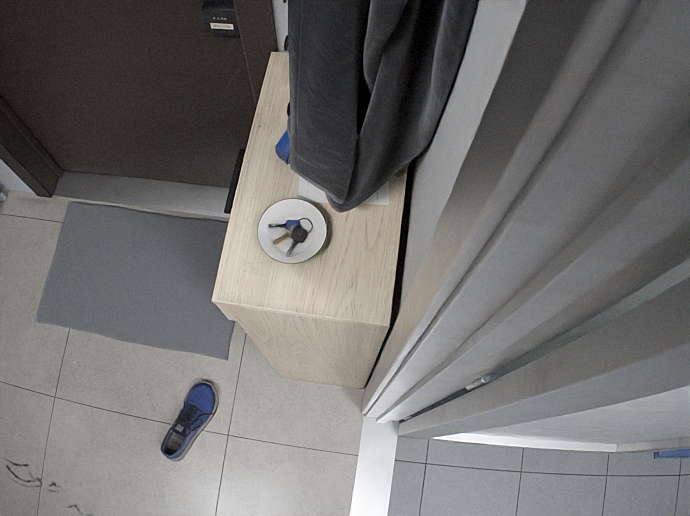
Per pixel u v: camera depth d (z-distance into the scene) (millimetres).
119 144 1687
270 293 863
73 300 1764
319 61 564
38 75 1341
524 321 369
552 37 173
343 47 543
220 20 1063
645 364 307
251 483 1597
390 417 1385
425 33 567
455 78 541
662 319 284
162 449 1545
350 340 994
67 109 1506
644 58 139
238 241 891
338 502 1584
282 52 1041
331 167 710
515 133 216
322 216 880
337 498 1588
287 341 1093
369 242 894
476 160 299
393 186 927
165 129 1569
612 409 720
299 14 530
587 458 1630
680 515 1552
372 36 495
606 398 455
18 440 1604
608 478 1606
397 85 589
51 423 1631
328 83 583
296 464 1620
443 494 1595
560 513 1572
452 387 806
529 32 205
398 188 926
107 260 1813
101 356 1711
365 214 910
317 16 522
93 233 1845
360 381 1522
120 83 1361
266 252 859
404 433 1479
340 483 1603
